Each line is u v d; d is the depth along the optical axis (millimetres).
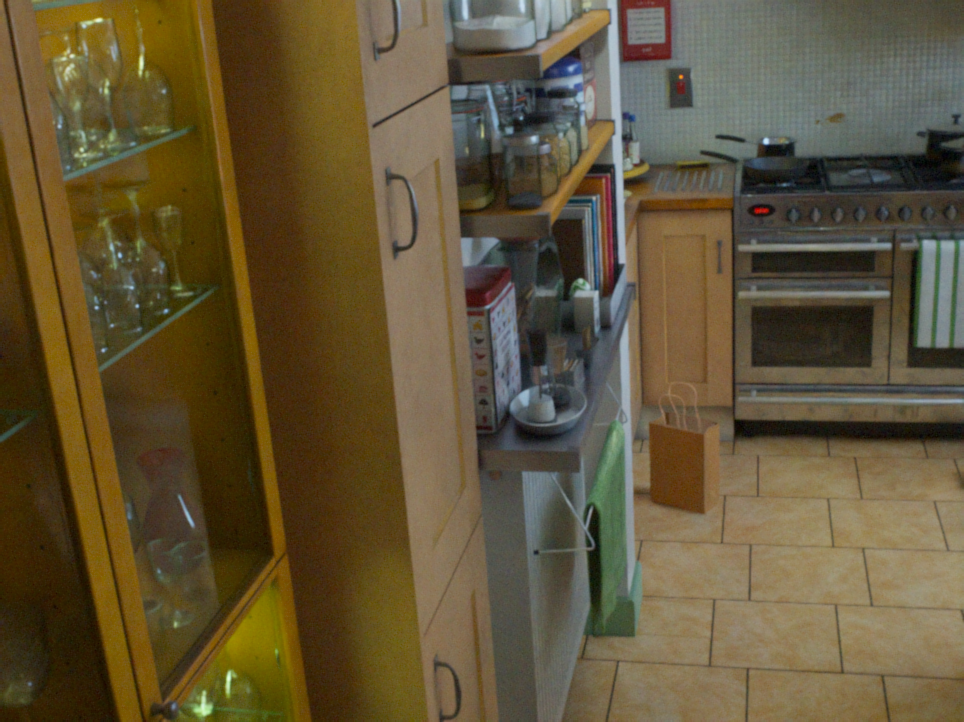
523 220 1930
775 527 3763
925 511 3786
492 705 2165
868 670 3021
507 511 2255
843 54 4388
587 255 2672
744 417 4313
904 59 4349
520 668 2368
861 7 4320
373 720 1758
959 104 4360
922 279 3941
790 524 3774
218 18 1448
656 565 3597
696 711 2919
